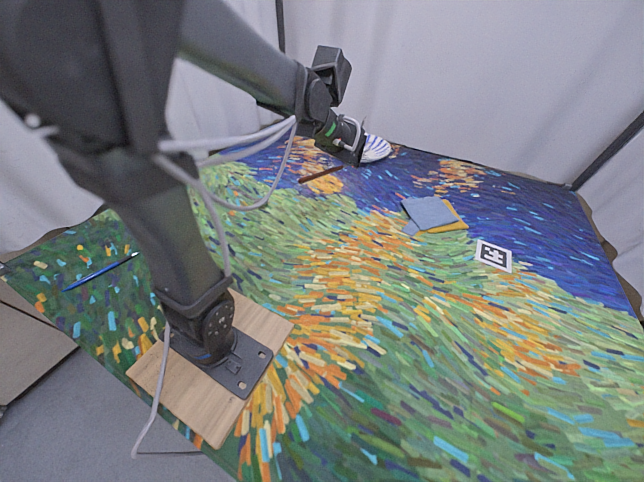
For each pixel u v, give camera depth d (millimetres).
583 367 399
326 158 885
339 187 750
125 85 120
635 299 1185
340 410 340
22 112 133
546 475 303
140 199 157
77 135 121
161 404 334
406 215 667
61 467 758
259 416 330
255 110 990
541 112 741
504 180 837
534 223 671
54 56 100
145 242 207
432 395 359
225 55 178
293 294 469
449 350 408
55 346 869
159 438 820
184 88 693
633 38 589
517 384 376
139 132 133
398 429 328
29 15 91
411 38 774
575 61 645
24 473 745
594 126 710
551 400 362
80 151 124
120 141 132
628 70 621
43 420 837
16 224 496
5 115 431
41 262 492
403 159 912
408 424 332
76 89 110
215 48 169
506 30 664
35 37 94
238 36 182
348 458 304
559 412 352
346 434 321
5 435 805
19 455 773
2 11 90
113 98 123
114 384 924
